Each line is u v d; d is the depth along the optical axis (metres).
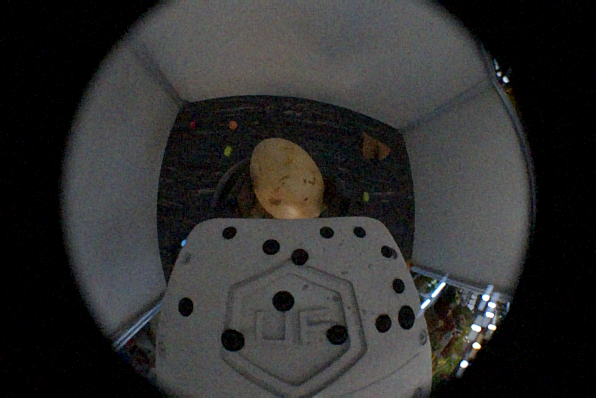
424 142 0.646
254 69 0.420
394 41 0.188
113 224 0.159
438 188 0.569
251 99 0.600
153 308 0.215
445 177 0.507
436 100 0.381
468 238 0.310
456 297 0.590
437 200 0.578
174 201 0.468
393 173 0.755
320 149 0.648
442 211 0.532
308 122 0.652
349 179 0.665
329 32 0.233
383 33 0.173
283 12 0.153
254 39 0.256
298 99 0.659
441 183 0.543
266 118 0.606
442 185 0.535
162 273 0.388
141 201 0.326
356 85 0.510
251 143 0.579
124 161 0.210
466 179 0.349
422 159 0.692
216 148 0.540
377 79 0.429
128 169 0.238
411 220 0.768
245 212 0.097
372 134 0.749
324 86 0.555
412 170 0.806
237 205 0.083
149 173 0.373
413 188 0.805
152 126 0.329
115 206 0.176
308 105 0.667
